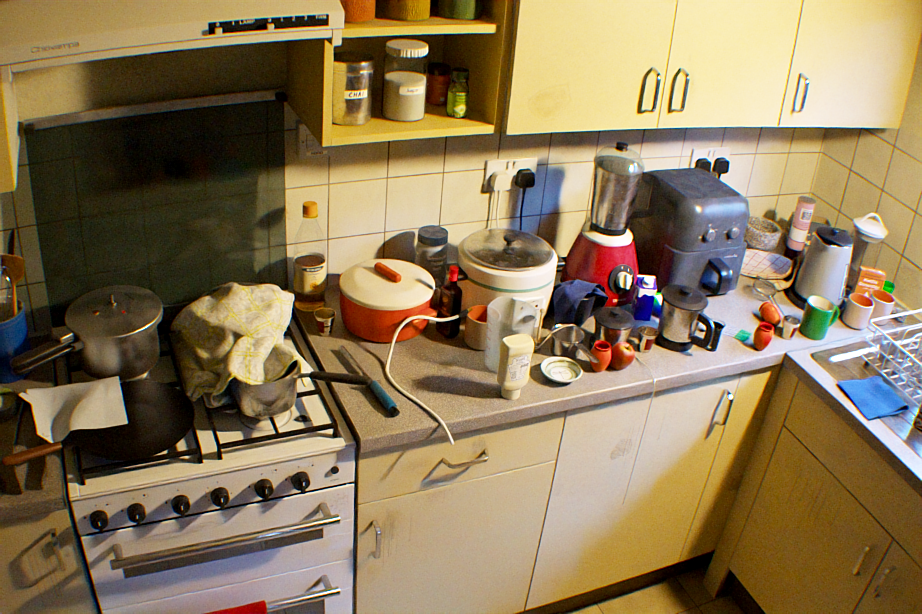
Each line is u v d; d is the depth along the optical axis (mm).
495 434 1998
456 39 1960
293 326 2187
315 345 2094
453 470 2013
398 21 1712
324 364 2034
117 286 1976
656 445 2247
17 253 1926
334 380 1792
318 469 1859
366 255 2299
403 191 2231
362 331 2102
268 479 1814
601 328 2097
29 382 1906
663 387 2096
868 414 2000
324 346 2093
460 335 2167
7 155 1490
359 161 2137
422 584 2210
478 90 1907
